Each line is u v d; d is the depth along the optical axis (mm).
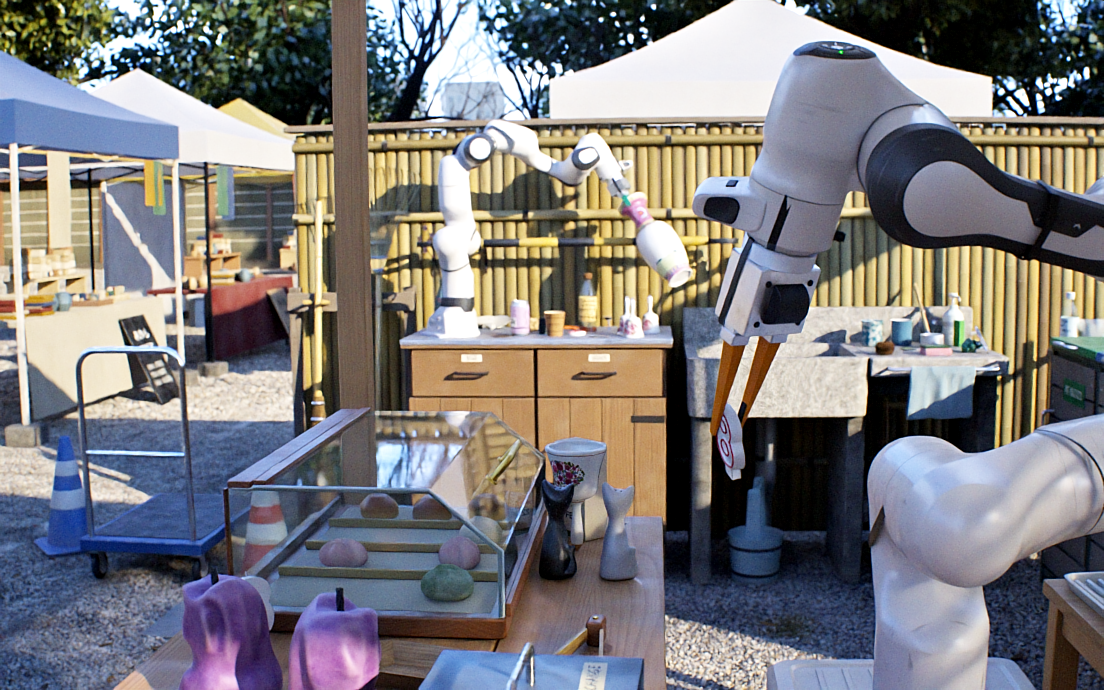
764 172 1014
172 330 13638
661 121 4418
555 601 1289
